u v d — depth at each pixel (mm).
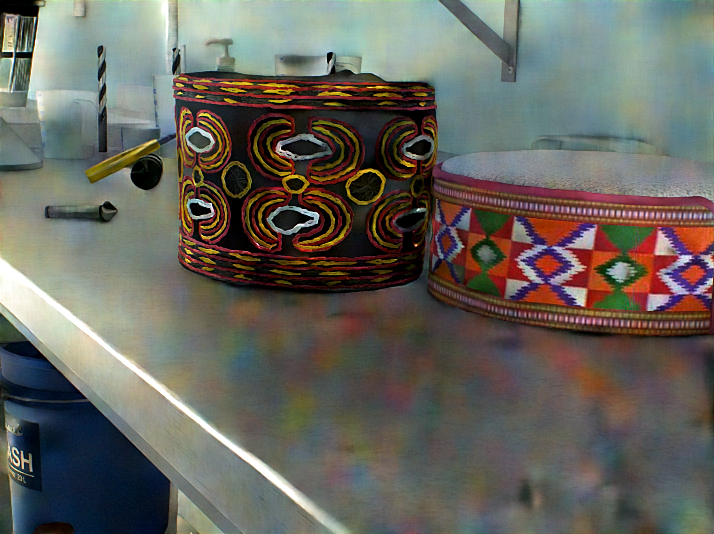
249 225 701
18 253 810
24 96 3125
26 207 1045
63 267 763
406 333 608
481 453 426
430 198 763
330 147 679
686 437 451
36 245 845
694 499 386
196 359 544
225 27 2293
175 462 486
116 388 557
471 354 569
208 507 566
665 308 616
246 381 510
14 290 751
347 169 681
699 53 1183
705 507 380
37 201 1088
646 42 1250
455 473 404
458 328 623
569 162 670
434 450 427
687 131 1204
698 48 1183
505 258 638
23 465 1964
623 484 398
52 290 690
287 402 481
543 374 536
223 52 2309
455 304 672
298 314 645
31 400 1897
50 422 1920
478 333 613
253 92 687
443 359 558
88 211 976
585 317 620
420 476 400
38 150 1648
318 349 570
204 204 723
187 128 736
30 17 3174
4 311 976
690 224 610
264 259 702
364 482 393
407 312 659
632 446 438
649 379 533
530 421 465
